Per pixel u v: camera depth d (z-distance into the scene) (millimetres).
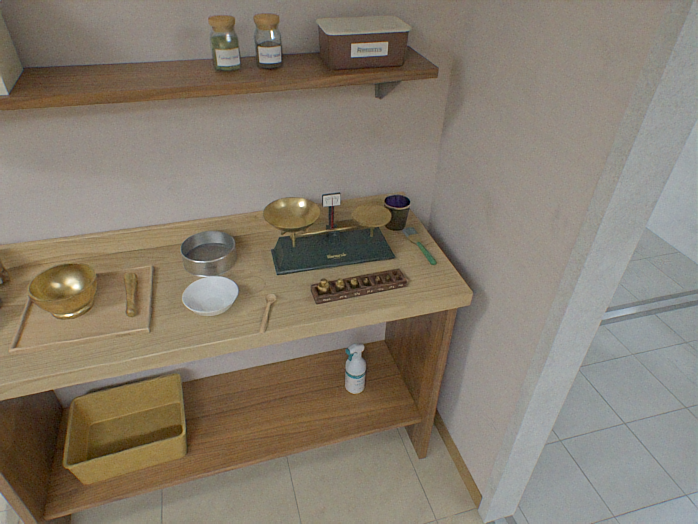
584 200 1030
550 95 1078
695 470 1921
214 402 1844
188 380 1924
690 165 2865
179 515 1747
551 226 1142
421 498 1806
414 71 1224
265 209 1380
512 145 1236
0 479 1331
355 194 1630
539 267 1209
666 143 906
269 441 1723
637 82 859
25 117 1230
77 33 1157
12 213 1358
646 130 874
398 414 1816
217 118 1358
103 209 1421
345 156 1537
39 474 1543
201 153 1403
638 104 863
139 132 1323
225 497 1797
